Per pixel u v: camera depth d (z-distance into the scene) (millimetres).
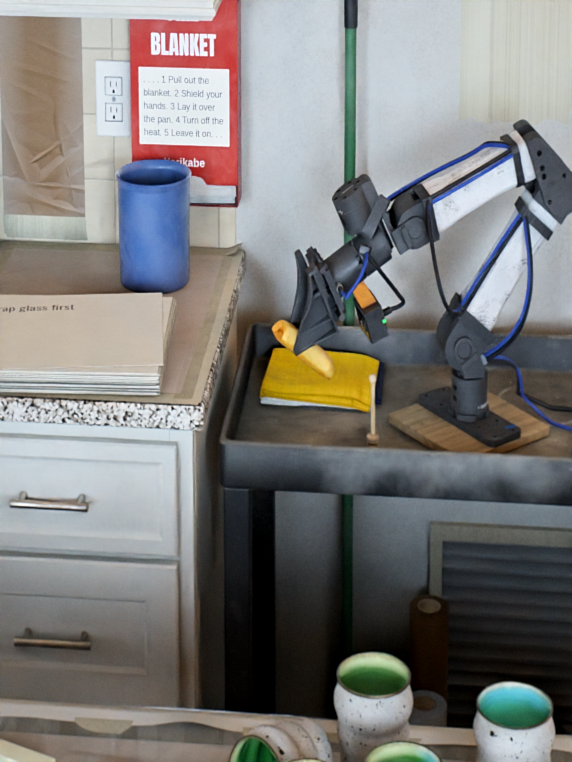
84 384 3265
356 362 3659
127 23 3779
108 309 3487
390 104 3759
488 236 3787
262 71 3775
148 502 3280
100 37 3790
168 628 3319
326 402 3543
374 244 3358
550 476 3250
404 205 3366
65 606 3342
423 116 3756
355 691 2356
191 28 3702
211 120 3732
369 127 3772
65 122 3829
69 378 3264
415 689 3736
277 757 2215
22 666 3366
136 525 3293
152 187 3589
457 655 3916
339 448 3286
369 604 3962
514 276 3404
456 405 3444
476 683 3919
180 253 3640
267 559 3781
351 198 3334
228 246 3842
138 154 3762
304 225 3825
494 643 3907
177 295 3636
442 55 3729
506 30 3704
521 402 3574
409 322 3838
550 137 3736
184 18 3428
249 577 3357
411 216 3349
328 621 3979
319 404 3559
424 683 3724
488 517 3897
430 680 3721
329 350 3704
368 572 3949
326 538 3945
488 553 3890
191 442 3273
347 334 3718
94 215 3861
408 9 3720
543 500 3260
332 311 3377
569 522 3880
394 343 3710
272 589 3793
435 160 3770
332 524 3938
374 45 3740
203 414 3237
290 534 3952
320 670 4002
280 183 3814
